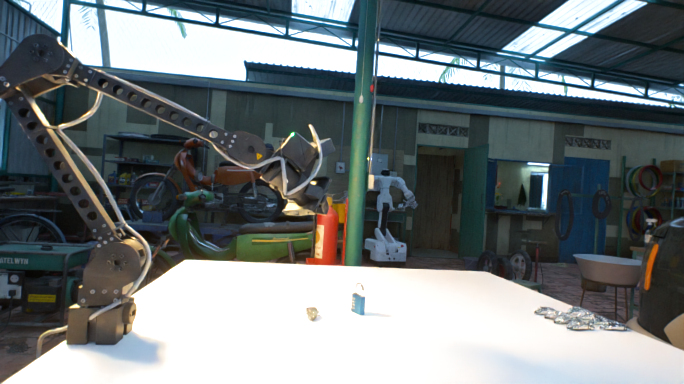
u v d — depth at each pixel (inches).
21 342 95.10
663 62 289.17
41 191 245.04
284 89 275.91
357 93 93.63
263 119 273.96
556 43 278.49
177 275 51.66
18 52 27.03
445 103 291.73
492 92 298.35
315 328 34.79
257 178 187.44
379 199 247.17
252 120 272.95
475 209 270.91
